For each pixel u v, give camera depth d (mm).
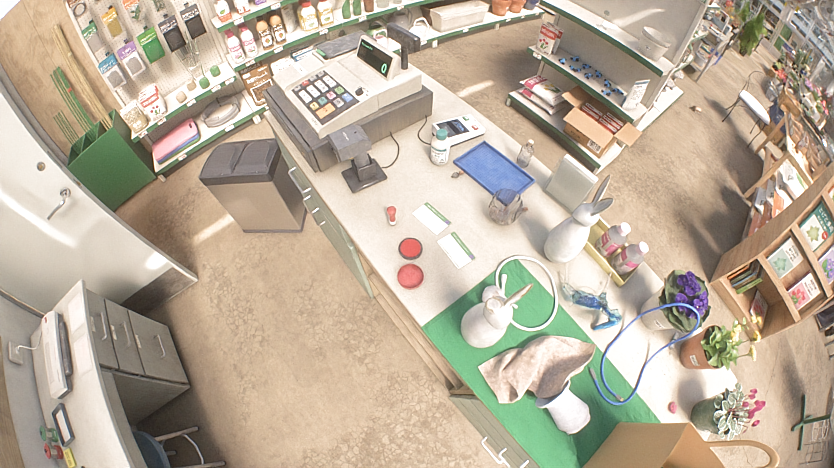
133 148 1686
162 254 1300
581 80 1746
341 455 1237
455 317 714
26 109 889
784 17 4519
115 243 1035
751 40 3921
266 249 1716
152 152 1953
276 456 1209
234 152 1348
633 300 735
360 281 1431
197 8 1388
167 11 1341
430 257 785
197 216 1814
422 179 897
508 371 628
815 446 800
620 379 639
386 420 1325
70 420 564
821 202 775
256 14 1606
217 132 2016
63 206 724
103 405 633
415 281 754
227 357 1419
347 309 1572
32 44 625
